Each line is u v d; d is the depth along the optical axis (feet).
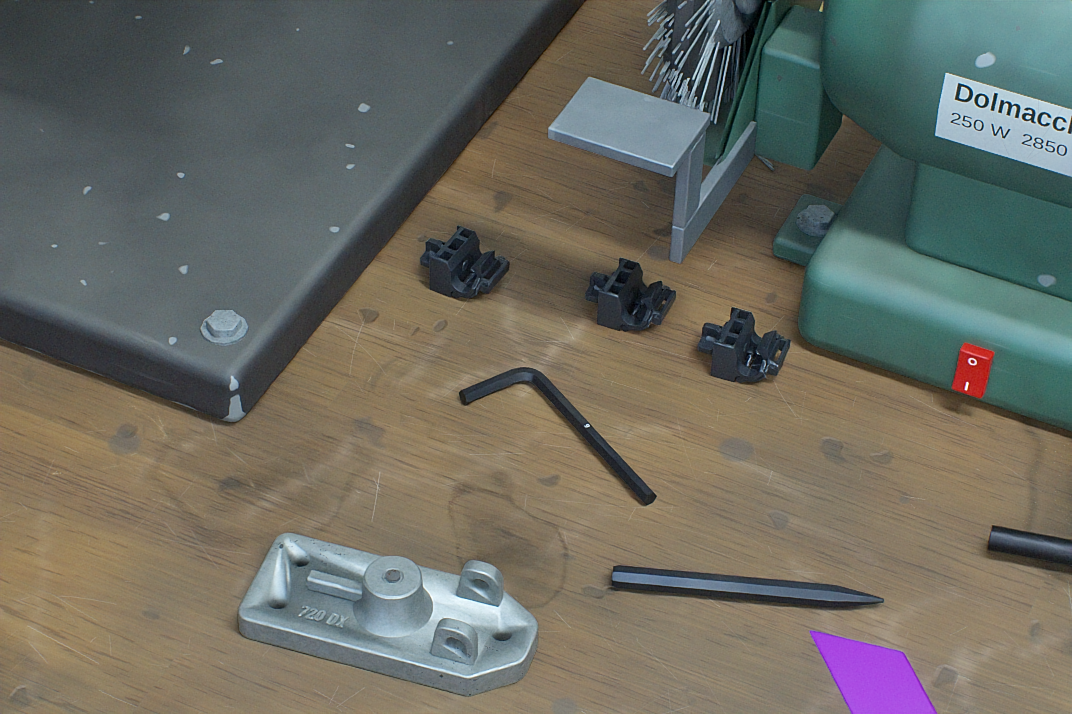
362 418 3.684
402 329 3.825
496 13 4.242
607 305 3.813
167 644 3.364
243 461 3.613
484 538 3.520
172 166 3.922
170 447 3.629
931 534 3.551
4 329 3.742
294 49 4.151
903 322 3.690
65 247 3.777
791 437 3.683
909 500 3.598
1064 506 3.599
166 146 3.958
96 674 3.323
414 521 3.539
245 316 3.679
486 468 3.618
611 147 3.507
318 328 3.821
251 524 3.525
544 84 4.279
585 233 4.000
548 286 3.906
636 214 4.038
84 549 3.482
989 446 3.682
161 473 3.591
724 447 3.664
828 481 3.620
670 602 3.445
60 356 3.724
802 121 3.781
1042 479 3.637
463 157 4.130
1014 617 3.444
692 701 3.321
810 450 3.665
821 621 3.428
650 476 3.617
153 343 3.636
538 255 3.959
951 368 3.704
